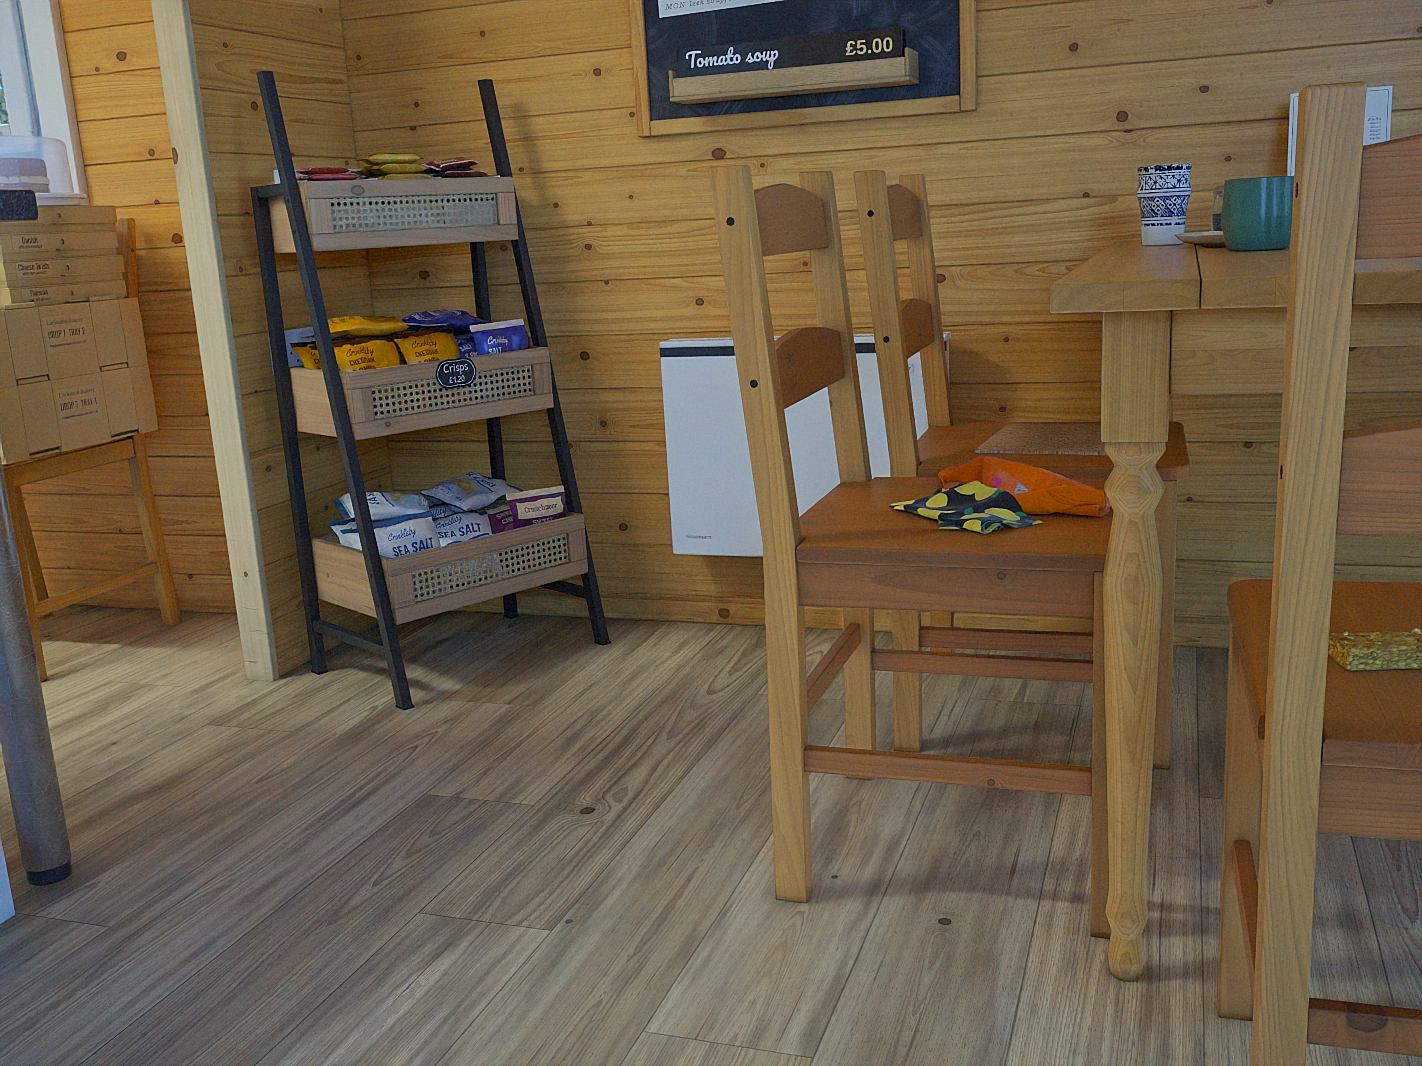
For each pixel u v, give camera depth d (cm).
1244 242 168.1
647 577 285.2
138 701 253.1
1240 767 130.7
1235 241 169.0
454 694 247.2
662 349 262.1
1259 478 240.5
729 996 146.0
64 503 318.9
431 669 262.3
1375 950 147.9
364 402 237.9
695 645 268.0
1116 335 128.0
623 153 265.1
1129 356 128.0
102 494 314.8
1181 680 233.6
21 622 174.2
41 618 315.3
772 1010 143.0
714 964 152.5
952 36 238.9
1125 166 235.7
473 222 257.8
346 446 236.9
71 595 275.4
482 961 155.8
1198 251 177.7
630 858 179.2
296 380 249.7
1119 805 139.8
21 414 252.3
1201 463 243.2
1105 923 152.7
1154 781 193.8
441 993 149.7
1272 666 91.8
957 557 148.0
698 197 262.2
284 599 265.2
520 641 277.0
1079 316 244.1
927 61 241.3
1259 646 111.2
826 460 256.3
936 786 196.2
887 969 149.5
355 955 158.7
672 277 268.0
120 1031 145.9
